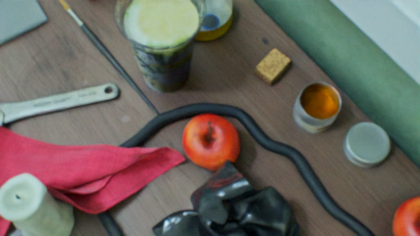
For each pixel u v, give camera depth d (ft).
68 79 2.161
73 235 1.895
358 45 1.978
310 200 1.960
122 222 1.917
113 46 2.230
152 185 1.976
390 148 2.051
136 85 2.135
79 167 1.897
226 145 1.856
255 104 2.124
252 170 2.006
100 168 1.902
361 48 1.974
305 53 2.346
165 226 1.873
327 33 2.106
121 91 2.141
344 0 1.013
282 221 1.761
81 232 1.900
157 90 2.130
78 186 1.935
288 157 2.005
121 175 1.951
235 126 2.082
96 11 2.303
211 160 1.857
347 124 2.092
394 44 0.966
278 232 1.770
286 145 2.005
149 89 2.146
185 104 2.120
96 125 2.076
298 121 2.065
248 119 2.044
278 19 2.370
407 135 2.056
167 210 1.937
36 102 2.078
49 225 1.724
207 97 2.134
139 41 1.797
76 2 2.322
